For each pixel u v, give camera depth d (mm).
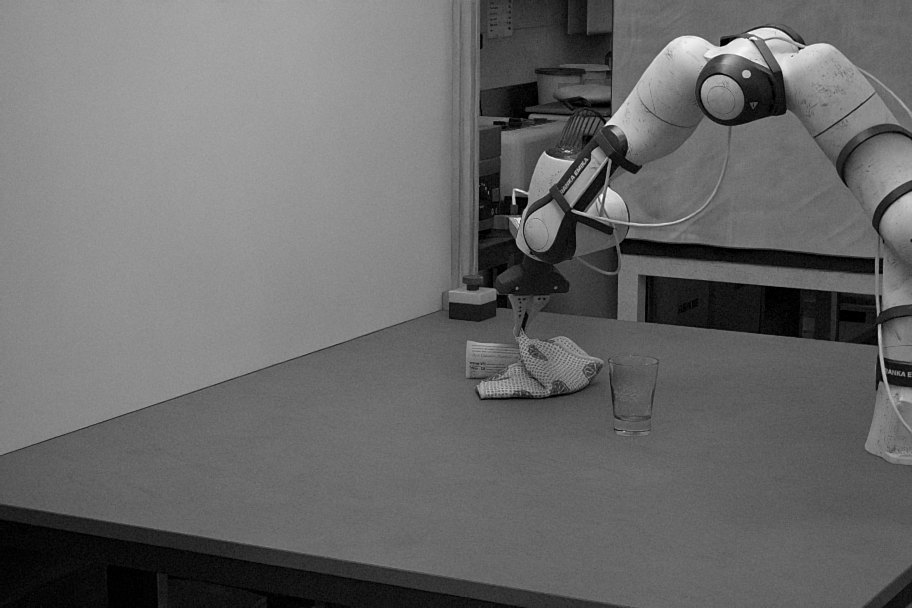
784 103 3210
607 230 3494
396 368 3847
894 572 2703
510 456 3250
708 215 4973
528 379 3654
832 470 3182
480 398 3617
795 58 3213
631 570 2705
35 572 3706
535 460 3228
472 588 2661
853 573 2698
